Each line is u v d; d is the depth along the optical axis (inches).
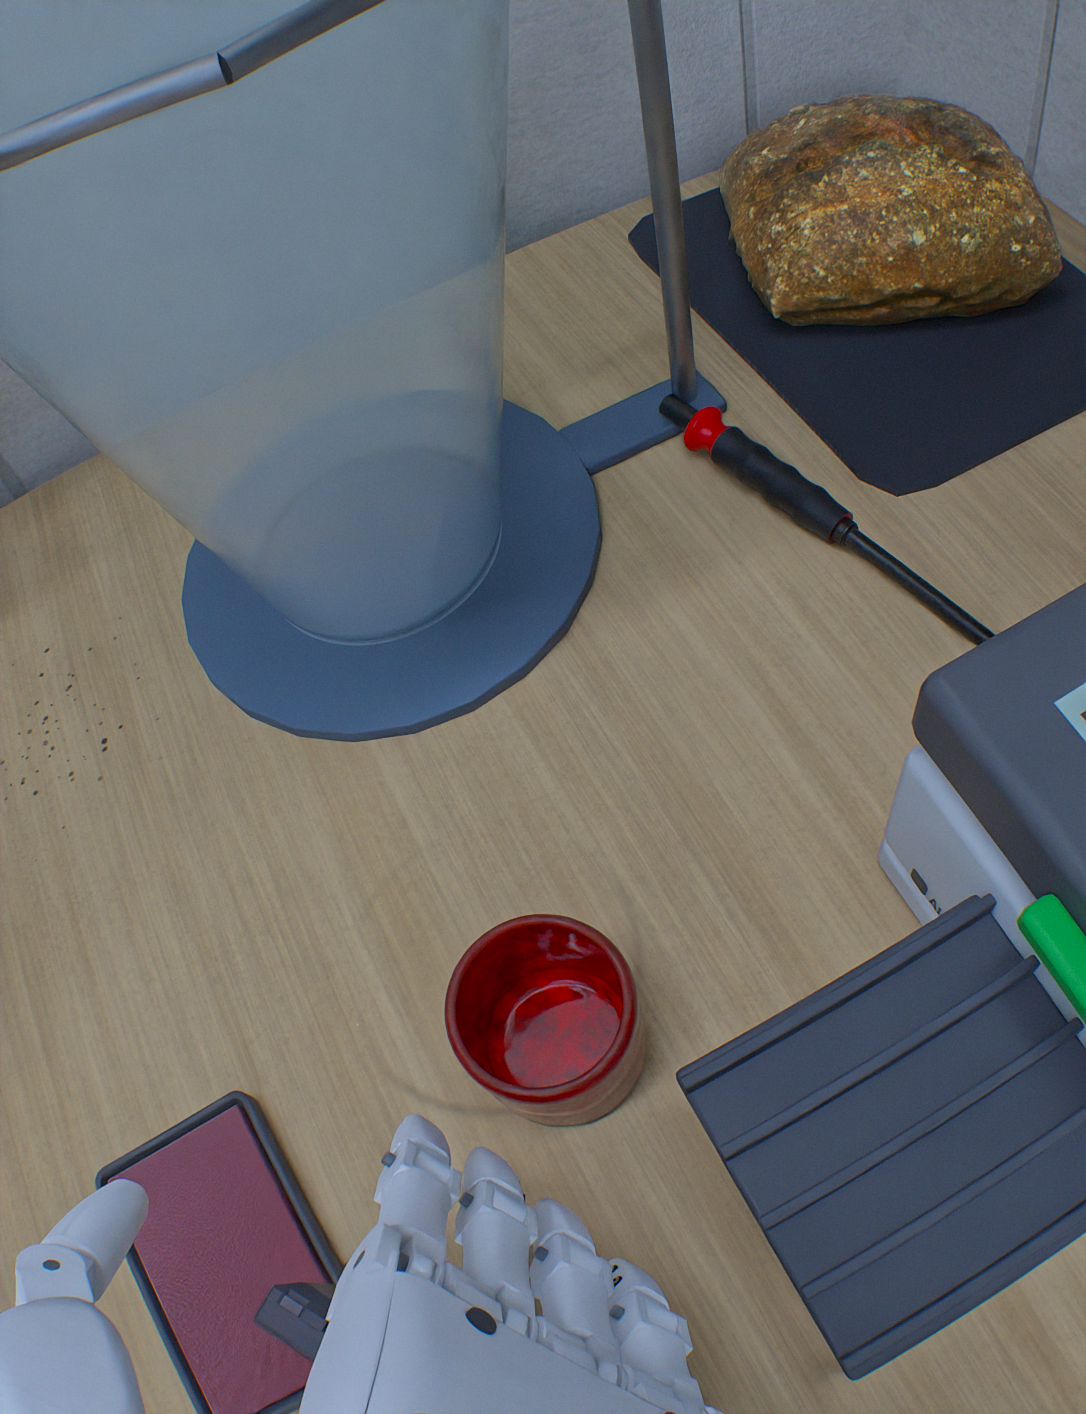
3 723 19.38
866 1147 10.95
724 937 15.15
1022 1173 10.47
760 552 18.36
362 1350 5.63
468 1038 13.31
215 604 19.44
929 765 12.34
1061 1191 10.28
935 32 23.35
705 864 15.75
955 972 11.73
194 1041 15.64
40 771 18.65
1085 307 19.98
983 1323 11.91
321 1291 9.43
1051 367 19.28
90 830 17.84
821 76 24.63
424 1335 5.82
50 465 23.74
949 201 18.11
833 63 24.43
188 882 17.02
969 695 10.74
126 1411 4.94
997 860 11.63
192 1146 14.38
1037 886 10.44
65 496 22.25
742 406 20.13
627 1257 13.17
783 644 17.38
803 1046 11.64
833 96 25.28
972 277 18.79
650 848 16.03
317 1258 13.47
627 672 17.61
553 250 23.52
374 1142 14.48
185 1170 14.22
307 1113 14.83
